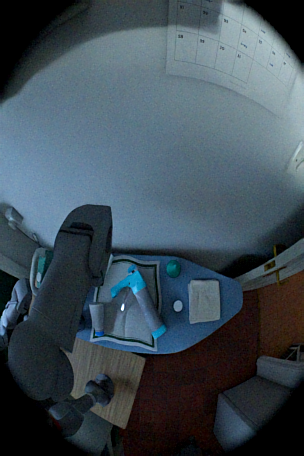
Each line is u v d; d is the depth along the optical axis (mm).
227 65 104
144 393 930
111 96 153
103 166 259
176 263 518
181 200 349
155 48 105
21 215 405
